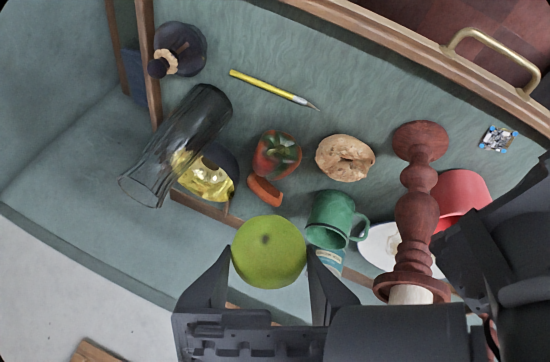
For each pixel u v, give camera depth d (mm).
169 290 695
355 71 345
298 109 420
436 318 96
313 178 529
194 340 152
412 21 884
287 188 582
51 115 788
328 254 661
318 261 217
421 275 232
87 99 910
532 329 79
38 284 617
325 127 428
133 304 656
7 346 516
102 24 818
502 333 97
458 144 368
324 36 326
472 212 155
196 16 360
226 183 589
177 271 725
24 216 692
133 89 886
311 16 313
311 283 222
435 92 327
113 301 647
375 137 410
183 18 368
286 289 767
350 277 804
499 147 345
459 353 81
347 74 352
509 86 298
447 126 354
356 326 109
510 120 314
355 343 102
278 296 752
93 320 612
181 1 349
